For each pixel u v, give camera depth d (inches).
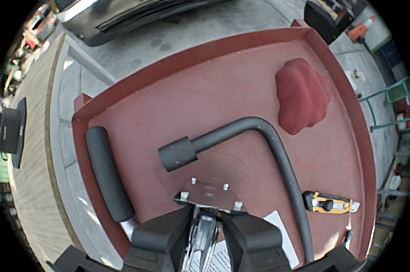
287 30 6.74
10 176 5.53
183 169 7.10
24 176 5.56
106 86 44.88
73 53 10.98
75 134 6.01
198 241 3.78
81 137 6.49
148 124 7.46
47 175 5.58
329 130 7.17
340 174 6.72
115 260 35.28
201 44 6.28
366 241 4.42
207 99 7.57
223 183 6.96
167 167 5.96
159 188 6.98
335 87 7.47
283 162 6.38
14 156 5.52
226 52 7.67
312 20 39.13
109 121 7.55
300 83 6.40
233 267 2.67
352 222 5.98
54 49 7.36
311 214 6.47
